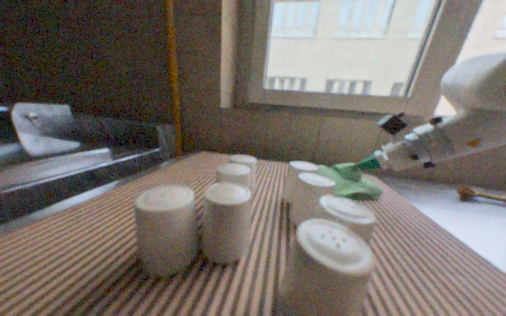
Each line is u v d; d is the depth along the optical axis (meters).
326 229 0.127
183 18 0.623
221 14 0.591
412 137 0.313
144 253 0.148
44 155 0.287
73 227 0.205
